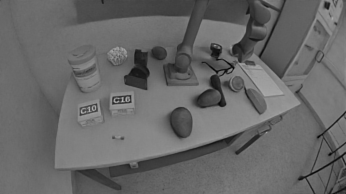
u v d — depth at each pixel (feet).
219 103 1.828
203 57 2.668
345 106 3.933
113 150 1.272
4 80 1.022
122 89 1.825
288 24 2.478
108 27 2.042
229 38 3.023
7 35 0.915
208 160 4.207
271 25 2.969
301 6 1.887
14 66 1.278
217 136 1.545
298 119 6.041
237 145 4.676
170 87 1.969
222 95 1.861
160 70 2.197
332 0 1.198
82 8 1.596
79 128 1.347
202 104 1.702
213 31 2.765
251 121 1.756
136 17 2.088
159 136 1.458
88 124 1.353
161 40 2.604
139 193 3.273
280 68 3.126
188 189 3.529
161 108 1.707
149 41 2.539
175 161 3.506
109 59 2.037
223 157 4.321
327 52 4.732
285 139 5.044
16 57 1.307
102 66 2.102
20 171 1.067
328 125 5.281
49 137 2.370
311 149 4.731
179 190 3.485
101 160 1.178
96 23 1.899
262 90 2.253
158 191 3.395
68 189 2.444
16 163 1.037
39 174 1.572
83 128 1.358
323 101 5.662
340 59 3.872
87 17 1.751
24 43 1.402
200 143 1.468
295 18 2.207
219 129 1.612
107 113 1.544
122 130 1.436
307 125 5.833
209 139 1.508
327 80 5.175
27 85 1.733
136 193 3.258
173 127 1.457
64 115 1.407
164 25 2.373
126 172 3.111
